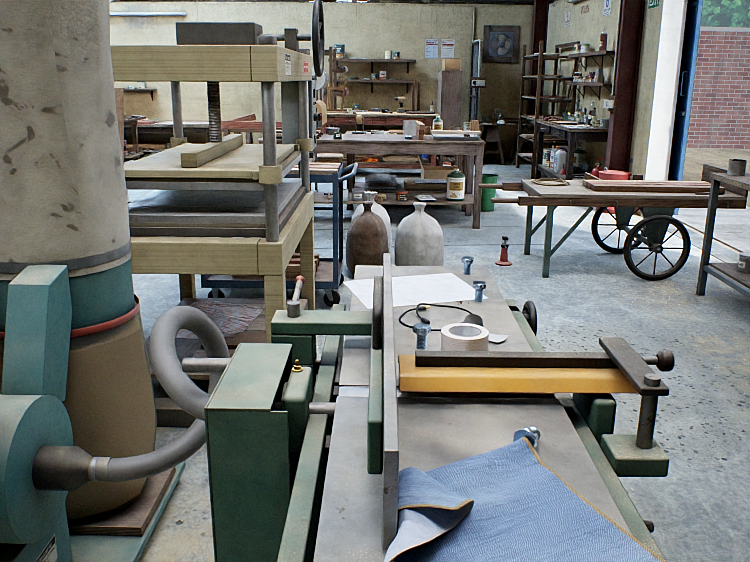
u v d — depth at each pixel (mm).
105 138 1796
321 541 740
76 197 1729
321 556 716
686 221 6838
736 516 2202
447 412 1029
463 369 1074
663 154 6880
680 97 6868
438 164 10082
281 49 2454
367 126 11737
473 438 956
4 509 1432
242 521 1029
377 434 794
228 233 2617
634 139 7248
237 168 2604
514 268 5077
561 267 5117
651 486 2367
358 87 11568
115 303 1882
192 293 3774
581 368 1081
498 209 7341
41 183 1690
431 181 7367
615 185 4831
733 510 2233
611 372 1067
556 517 781
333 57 10591
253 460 1001
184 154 2598
